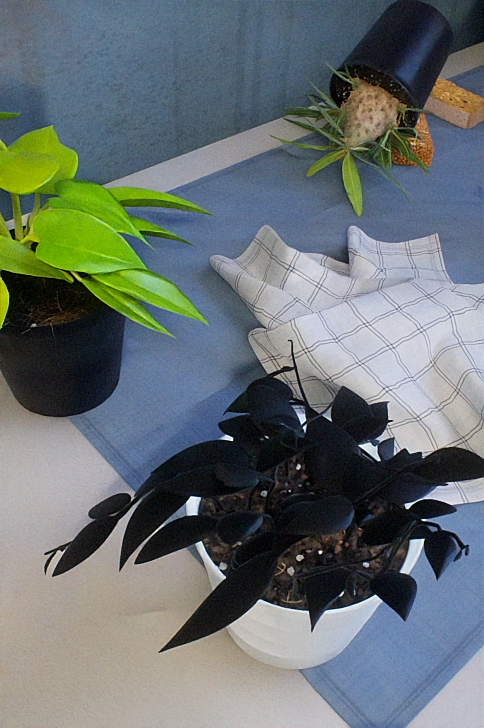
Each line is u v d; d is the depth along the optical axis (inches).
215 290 22.35
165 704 13.63
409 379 18.42
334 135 26.36
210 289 22.37
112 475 17.32
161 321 21.24
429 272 22.96
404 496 11.33
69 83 26.43
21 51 24.57
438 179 27.58
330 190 26.72
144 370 19.79
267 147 28.90
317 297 21.64
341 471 12.45
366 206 26.04
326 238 24.54
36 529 16.19
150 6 26.89
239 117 33.06
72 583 15.30
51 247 15.60
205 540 12.59
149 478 14.09
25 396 17.98
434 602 15.27
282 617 11.76
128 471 17.38
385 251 24.05
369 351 18.60
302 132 29.91
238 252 23.79
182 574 15.55
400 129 27.52
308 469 12.57
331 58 34.95
